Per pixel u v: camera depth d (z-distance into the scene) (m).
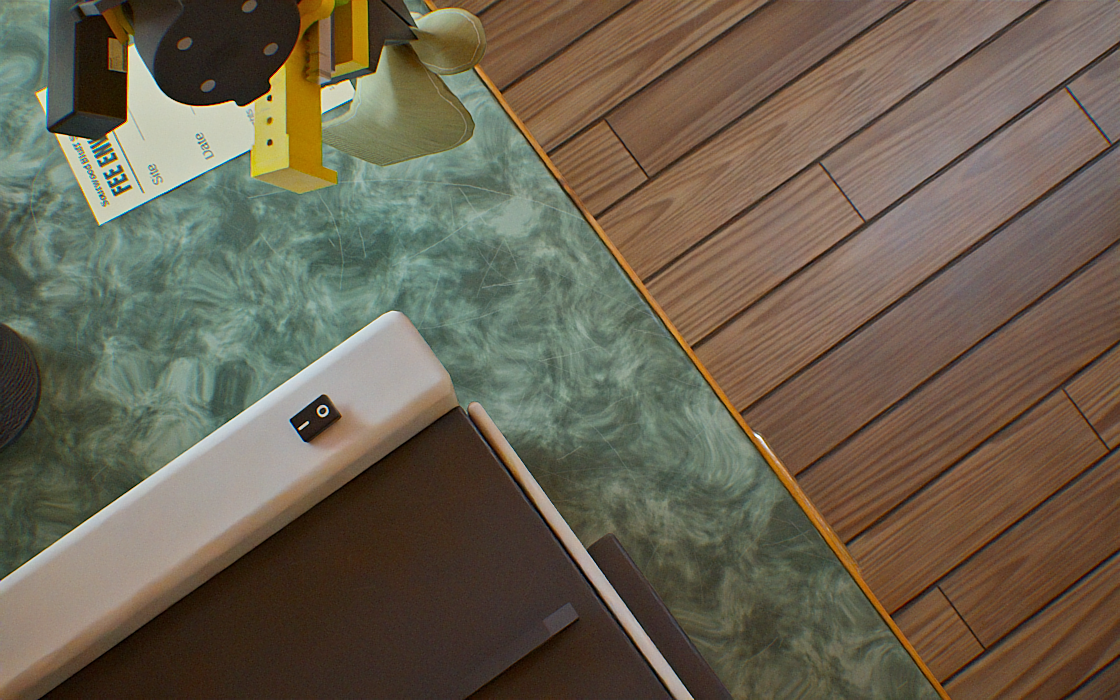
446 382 0.943
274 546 0.962
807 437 2.104
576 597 0.957
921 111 2.172
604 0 2.198
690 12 2.195
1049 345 2.122
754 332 2.126
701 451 1.171
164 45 0.786
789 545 1.160
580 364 1.181
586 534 1.162
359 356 0.942
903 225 2.148
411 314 1.187
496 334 1.185
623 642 0.953
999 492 2.092
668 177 2.159
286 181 0.905
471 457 0.971
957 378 2.116
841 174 2.159
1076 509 2.088
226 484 0.931
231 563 0.963
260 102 0.901
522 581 0.959
